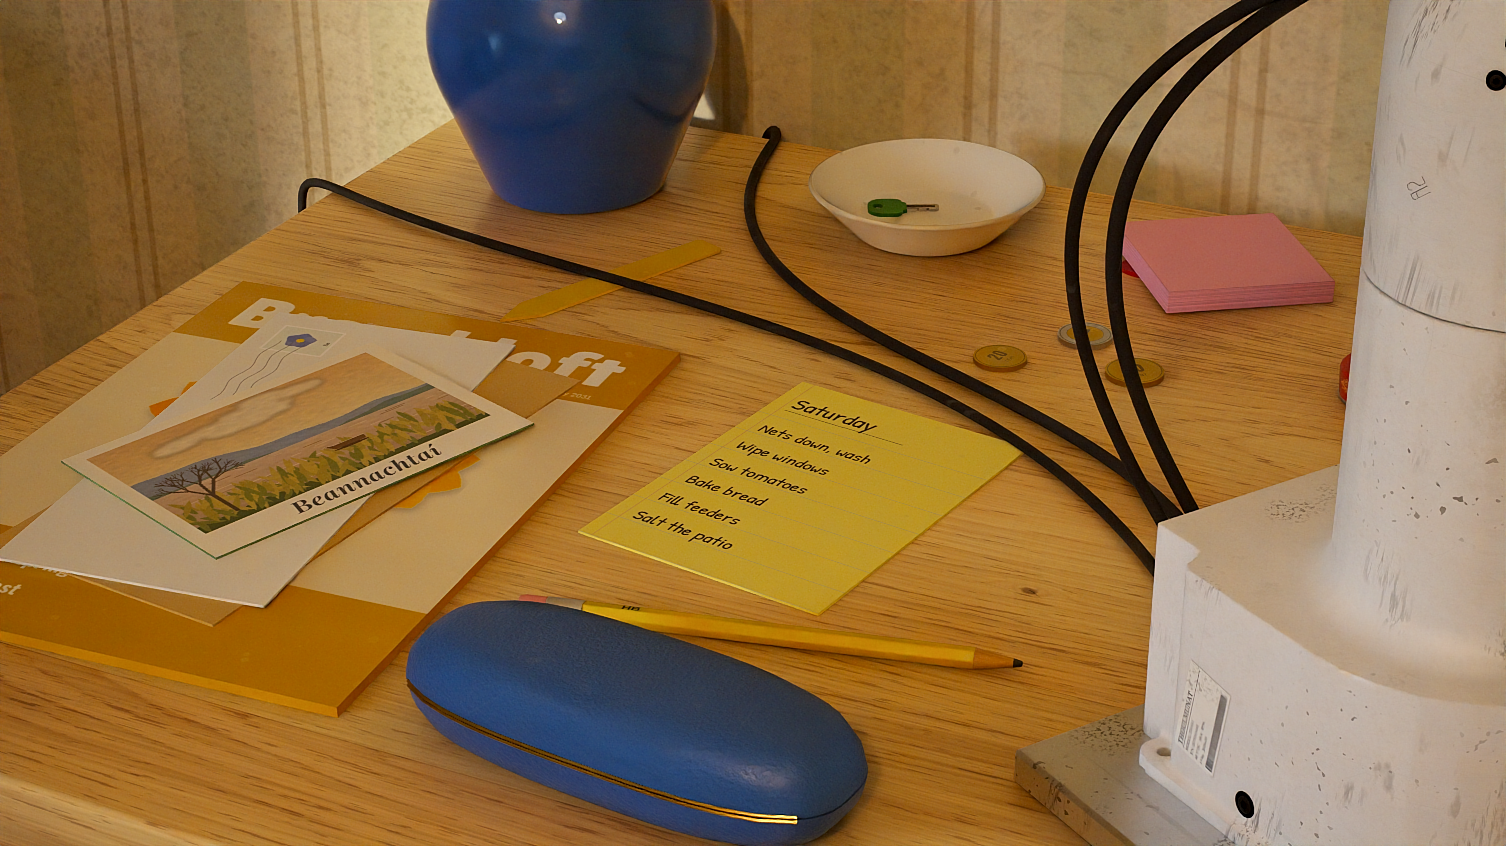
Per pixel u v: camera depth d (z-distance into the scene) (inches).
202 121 59.05
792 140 52.52
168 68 58.84
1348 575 28.68
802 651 34.73
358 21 55.98
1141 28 48.25
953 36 50.00
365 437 39.75
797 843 30.44
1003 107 50.16
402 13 55.39
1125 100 28.79
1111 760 31.50
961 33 49.90
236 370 41.96
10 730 33.15
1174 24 47.94
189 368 42.22
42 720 33.35
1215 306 44.15
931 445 39.88
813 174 47.34
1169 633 31.03
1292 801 29.04
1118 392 41.54
